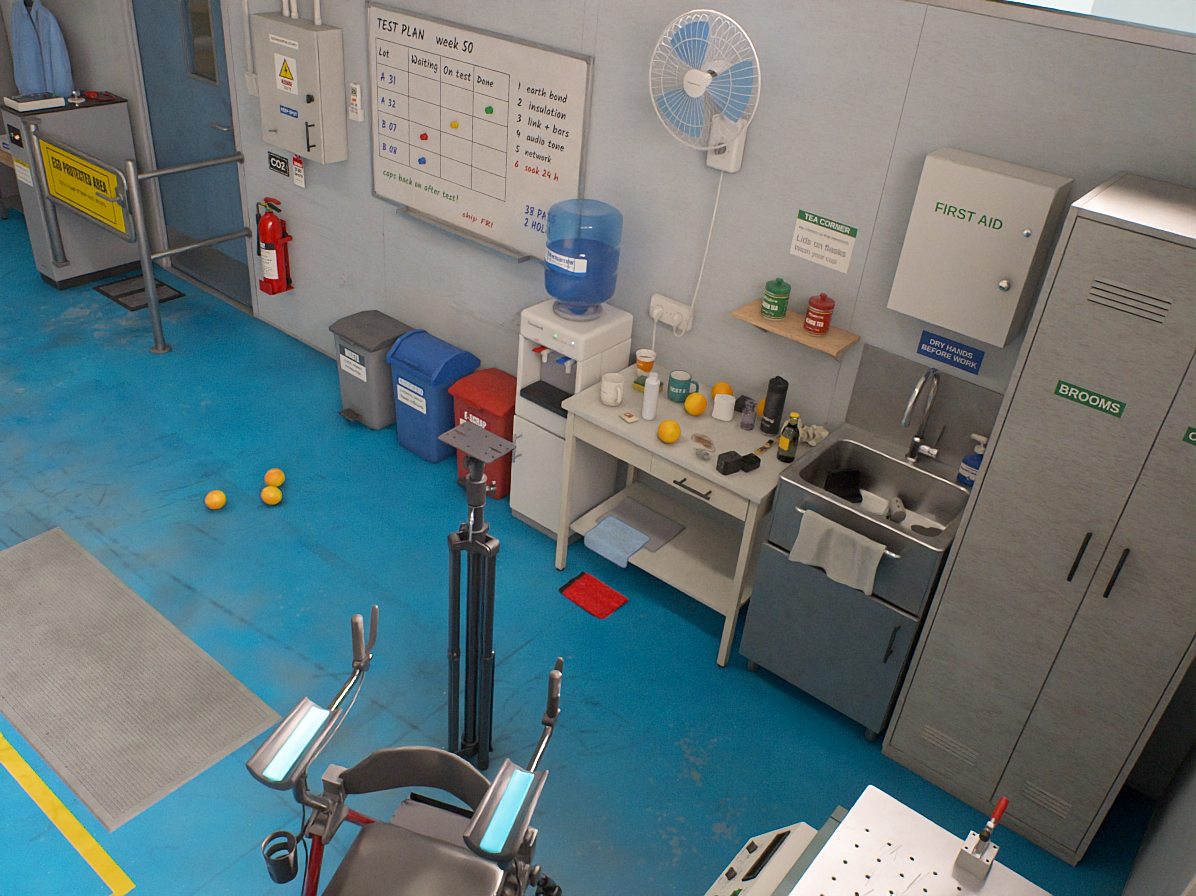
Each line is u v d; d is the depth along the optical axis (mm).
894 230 3009
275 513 4036
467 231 4164
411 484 4292
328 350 5193
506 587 3775
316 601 3617
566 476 3648
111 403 4633
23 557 3671
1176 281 2173
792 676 3328
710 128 3276
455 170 4080
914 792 3115
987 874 1978
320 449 4460
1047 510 2560
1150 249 2182
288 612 3555
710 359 3636
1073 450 2458
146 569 3682
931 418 3157
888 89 2861
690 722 3281
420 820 2326
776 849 2146
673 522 3828
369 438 4572
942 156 2712
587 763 3101
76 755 2952
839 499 2964
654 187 3506
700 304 3571
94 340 5134
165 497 4062
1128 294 2243
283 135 4505
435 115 4034
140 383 4809
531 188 3854
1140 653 2545
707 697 3383
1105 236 2229
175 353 5091
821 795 3074
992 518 2666
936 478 3121
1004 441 2563
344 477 4292
